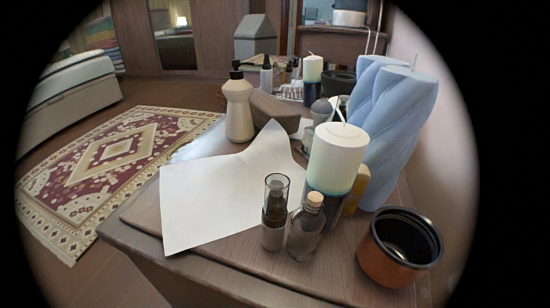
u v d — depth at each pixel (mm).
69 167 1395
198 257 275
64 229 953
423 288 224
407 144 241
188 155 450
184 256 277
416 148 467
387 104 215
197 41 2600
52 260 819
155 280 419
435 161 367
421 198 397
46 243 880
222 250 269
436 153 368
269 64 626
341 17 898
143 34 2790
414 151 476
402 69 215
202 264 267
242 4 2129
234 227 297
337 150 196
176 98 2459
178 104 2284
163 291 467
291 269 246
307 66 566
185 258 275
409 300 205
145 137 1683
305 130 409
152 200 345
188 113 2035
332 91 540
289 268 247
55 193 1175
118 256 850
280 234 243
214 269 262
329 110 354
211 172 386
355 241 272
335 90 531
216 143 486
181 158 442
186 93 2598
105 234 307
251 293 237
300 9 3590
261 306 226
